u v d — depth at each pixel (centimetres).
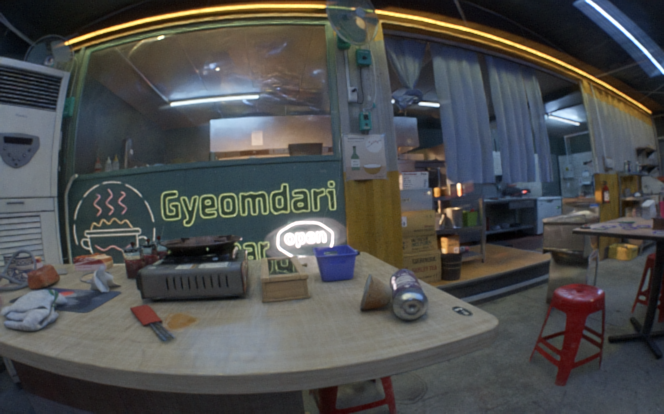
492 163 242.8
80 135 203.7
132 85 256.3
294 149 206.4
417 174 225.4
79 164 205.7
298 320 55.6
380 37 206.6
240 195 187.8
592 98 276.9
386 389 102.4
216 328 50.6
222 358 38.9
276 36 220.6
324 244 200.0
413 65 227.2
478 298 224.9
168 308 60.1
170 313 56.8
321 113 467.3
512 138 248.1
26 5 79.8
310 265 109.8
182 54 221.5
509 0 196.7
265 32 211.6
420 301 49.7
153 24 168.6
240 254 90.0
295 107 426.6
